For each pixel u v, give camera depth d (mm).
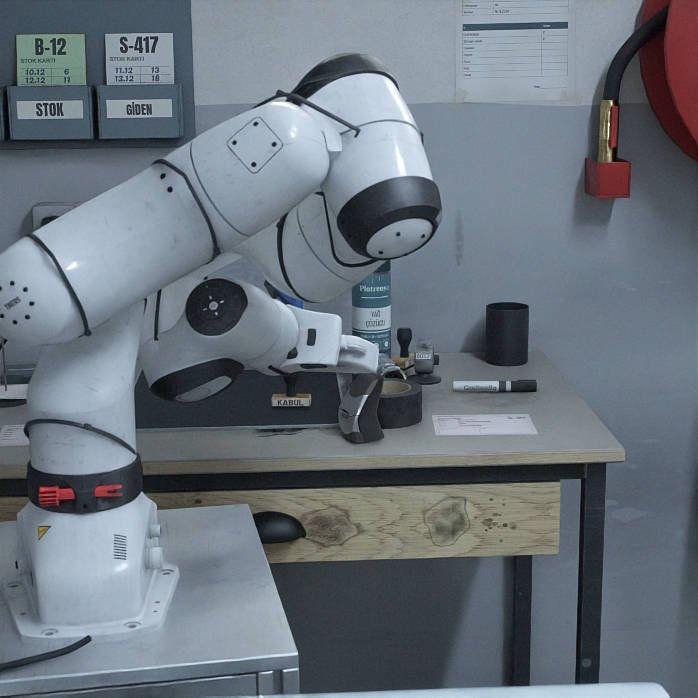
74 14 2265
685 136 2331
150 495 1862
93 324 1300
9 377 2238
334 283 1431
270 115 1241
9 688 1221
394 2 2292
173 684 1252
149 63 2281
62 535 1331
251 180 1239
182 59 2291
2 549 1535
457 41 2311
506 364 2323
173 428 1960
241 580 1439
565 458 1856
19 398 2096
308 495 1875
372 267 1427
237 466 1834
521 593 2494
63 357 1384
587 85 2342
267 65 2305
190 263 1298
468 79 2327
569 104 2347
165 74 2283
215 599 1391
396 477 1874
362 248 1284
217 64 2300
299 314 1615
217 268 1579
